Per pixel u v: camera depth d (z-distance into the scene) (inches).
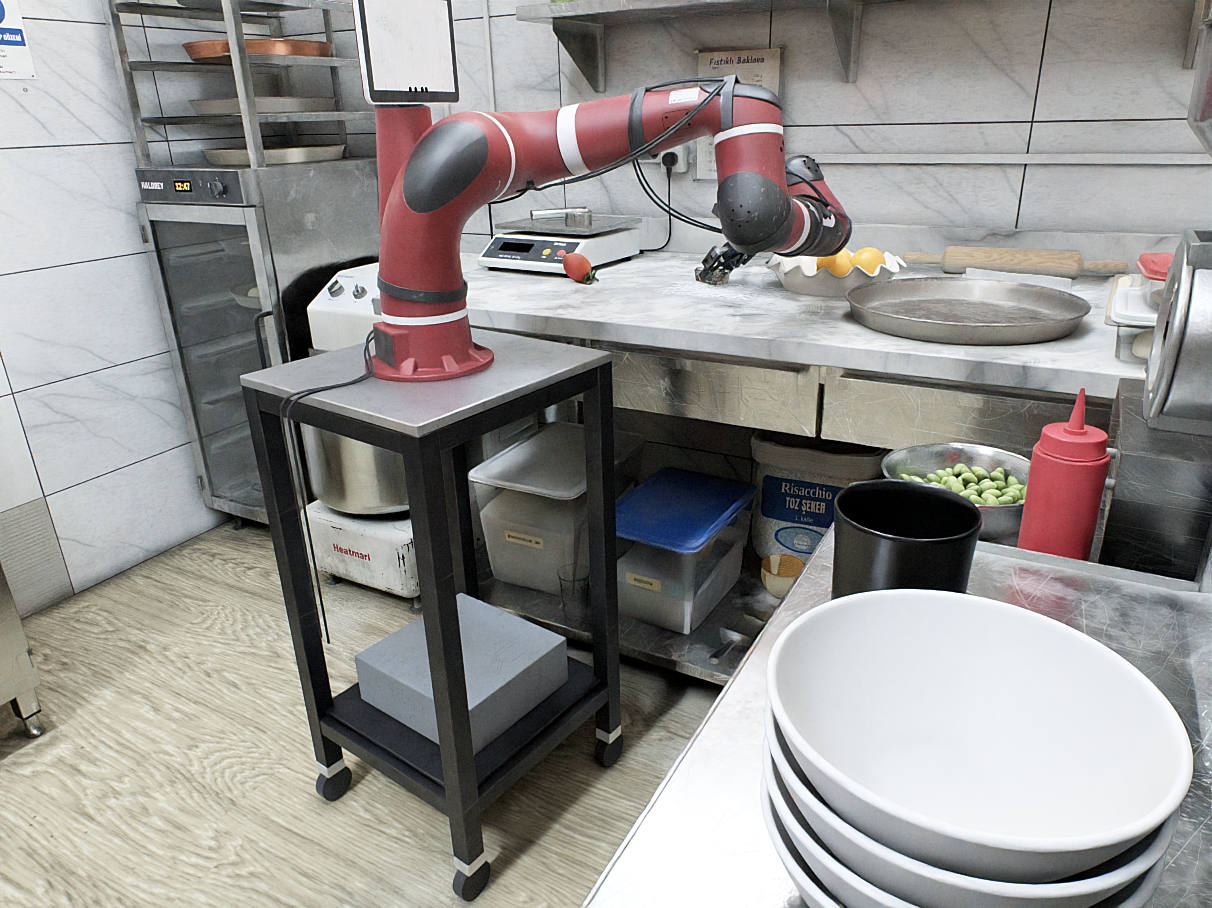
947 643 15.27
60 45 85.71
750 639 70.41
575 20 81.50
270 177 85.84
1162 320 29.60
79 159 89.10
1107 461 25.09
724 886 15.26
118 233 93.93
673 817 16.78
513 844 61.71
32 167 85.30
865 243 80.22
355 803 65.82
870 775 14.02
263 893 58.37
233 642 86.64
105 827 64.25
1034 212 73.98
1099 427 49.03
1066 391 48.22
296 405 50.51
